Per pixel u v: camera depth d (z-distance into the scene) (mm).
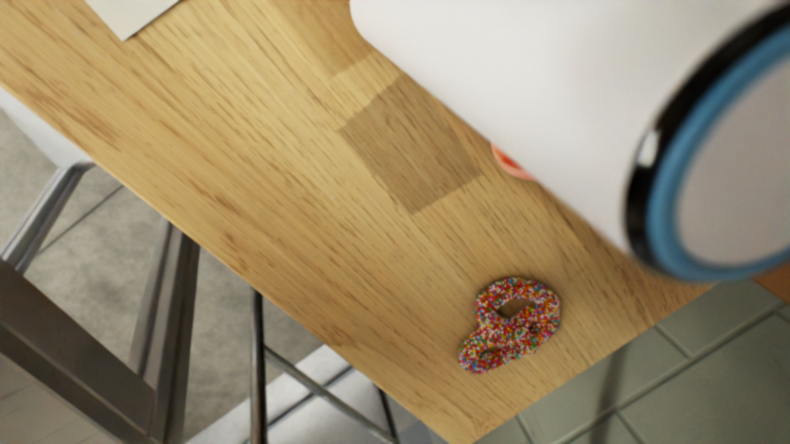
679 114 53
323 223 245
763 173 60
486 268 286
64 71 185
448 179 250
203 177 218
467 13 101
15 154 1092
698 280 66
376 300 278
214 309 1426
